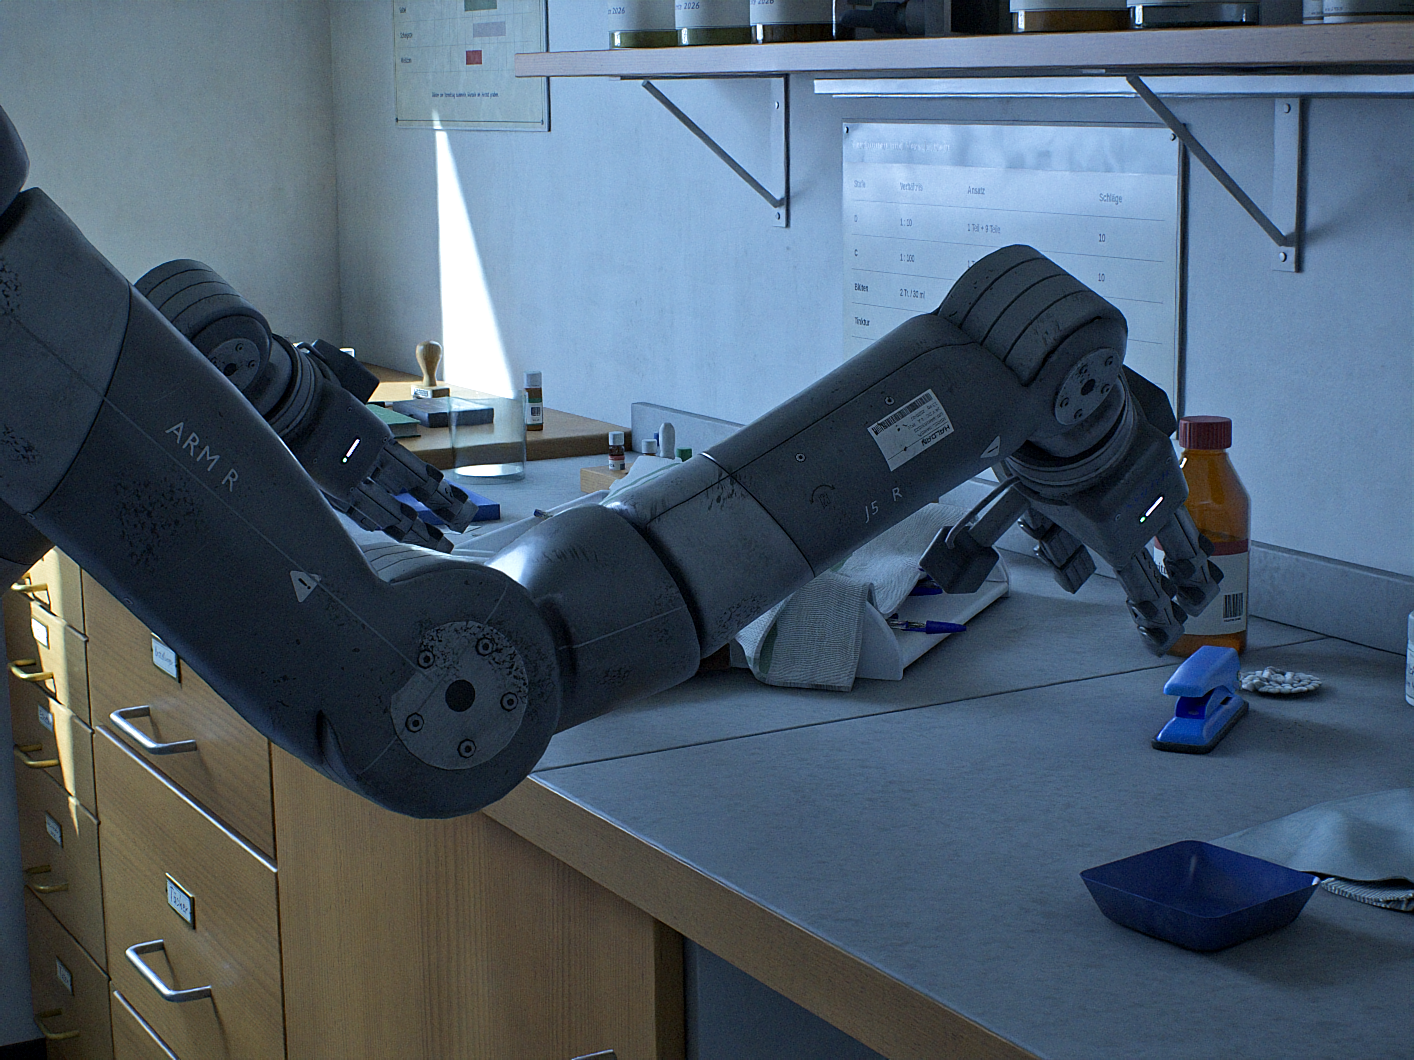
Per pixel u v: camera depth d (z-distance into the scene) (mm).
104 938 2710
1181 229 1719
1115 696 1465
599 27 2467
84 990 2817
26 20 2922
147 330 810
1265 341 1661
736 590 931
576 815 1267
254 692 849
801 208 2166
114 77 2987
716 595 925
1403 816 1200
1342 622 1598
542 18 2570
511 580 885
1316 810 1222
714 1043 1269
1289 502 1657
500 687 875
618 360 2508
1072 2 1604
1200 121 1694
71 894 2821
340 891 1669
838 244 2119
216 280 1296
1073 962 1026
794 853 1177
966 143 1931
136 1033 2200
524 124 2634
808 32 1907
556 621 896
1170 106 1720
